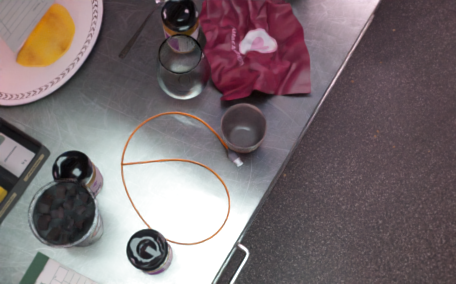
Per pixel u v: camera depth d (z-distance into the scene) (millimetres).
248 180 993
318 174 1899
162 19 974
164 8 978
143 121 1024
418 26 2050
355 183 1890
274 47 1043
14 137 1013
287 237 1841
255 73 995
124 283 945
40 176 996
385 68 2005
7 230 970
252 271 1812
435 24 2052
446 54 2019
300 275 1808
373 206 1869
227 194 984
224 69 1018
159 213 978
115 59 1058
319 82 1044
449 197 1876
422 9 2069
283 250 1830
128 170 999
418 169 1903
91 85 1043
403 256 1824
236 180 993
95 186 942
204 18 1057
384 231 1846
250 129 1007
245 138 1004
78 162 902
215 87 1042
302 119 1024
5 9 657
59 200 851
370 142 1929
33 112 1029
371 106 1965
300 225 1852
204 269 951
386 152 1920
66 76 1023
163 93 1039
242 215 976
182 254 958
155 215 977
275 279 1804
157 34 1072
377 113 1958
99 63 1056
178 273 950
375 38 2037
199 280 946
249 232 1846
